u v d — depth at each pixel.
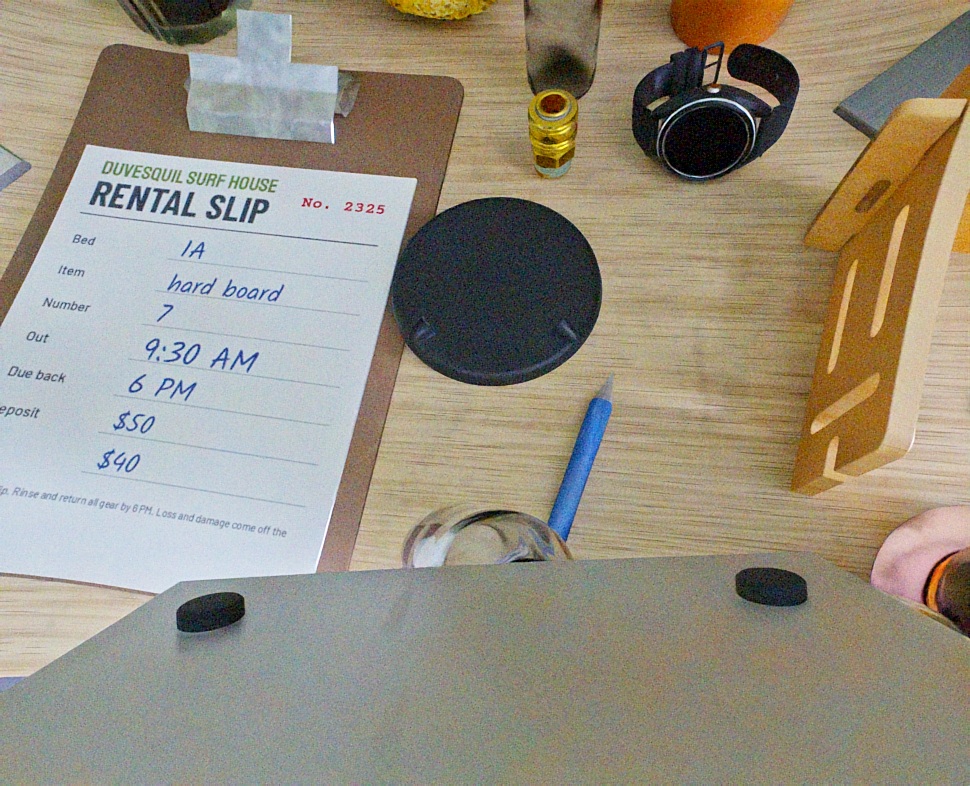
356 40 0.386
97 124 0.379
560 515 0.267
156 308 0.330
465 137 0.353
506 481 0.285
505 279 0.310
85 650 0.056
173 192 0.355
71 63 0.399
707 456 0.279
